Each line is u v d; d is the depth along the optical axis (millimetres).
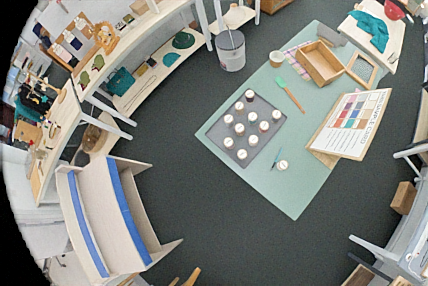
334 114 870
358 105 756
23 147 1742
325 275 1366
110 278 632
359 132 639
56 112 937
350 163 1703
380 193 1596
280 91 953
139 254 820
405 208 1456
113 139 1568
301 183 820
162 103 1907
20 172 660
